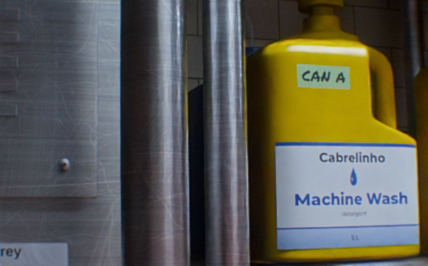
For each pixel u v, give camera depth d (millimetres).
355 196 830
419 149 970
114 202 599
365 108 845
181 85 443
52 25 596
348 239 822
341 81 839
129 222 430
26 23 590
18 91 583
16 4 589
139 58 437
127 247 430
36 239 579
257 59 847
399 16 1526
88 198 591
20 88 583
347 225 824
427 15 1546
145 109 432
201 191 1042
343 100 839
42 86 588
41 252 578
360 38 1495
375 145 844
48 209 584
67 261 583
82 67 599
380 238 834
